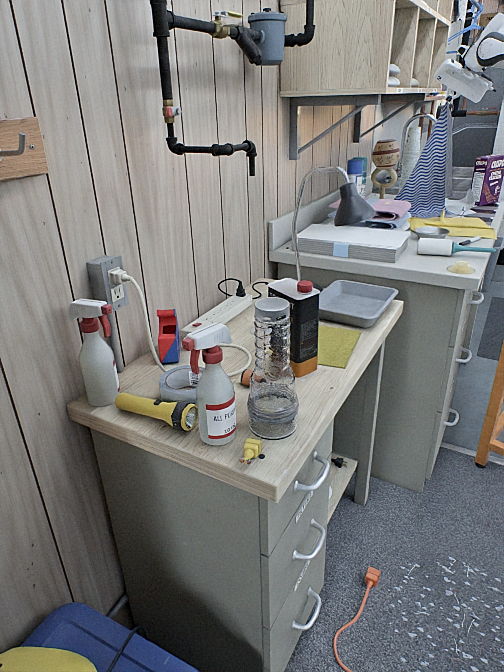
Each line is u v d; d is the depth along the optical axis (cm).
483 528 162.1
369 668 123.5
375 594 141.7
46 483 97.2
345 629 132.7
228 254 142.1
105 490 109.3
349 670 122.4
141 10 94.6
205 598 106.4
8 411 85.9
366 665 124.1
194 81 112.9
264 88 141.4
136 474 99.8
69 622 98.7
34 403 90.6
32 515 95.6
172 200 114.5
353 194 124.7
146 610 124.4
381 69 132.3
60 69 81.5
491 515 166.9
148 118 102.1
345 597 141.1
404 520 166.0
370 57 132.5
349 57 135.1
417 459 171.5
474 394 234.0
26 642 94.9
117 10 89.5
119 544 116.8
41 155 79.6
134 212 104.1
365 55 132.9
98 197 94.4
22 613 98.5
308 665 124.5
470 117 447.6
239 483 79.1
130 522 109.5
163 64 92.5
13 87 75.0
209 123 121.3
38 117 79.7
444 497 175.0
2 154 71.3
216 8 114.7
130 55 94.4
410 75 154.8
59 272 89.7
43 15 77.0
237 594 99.0
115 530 114.8
